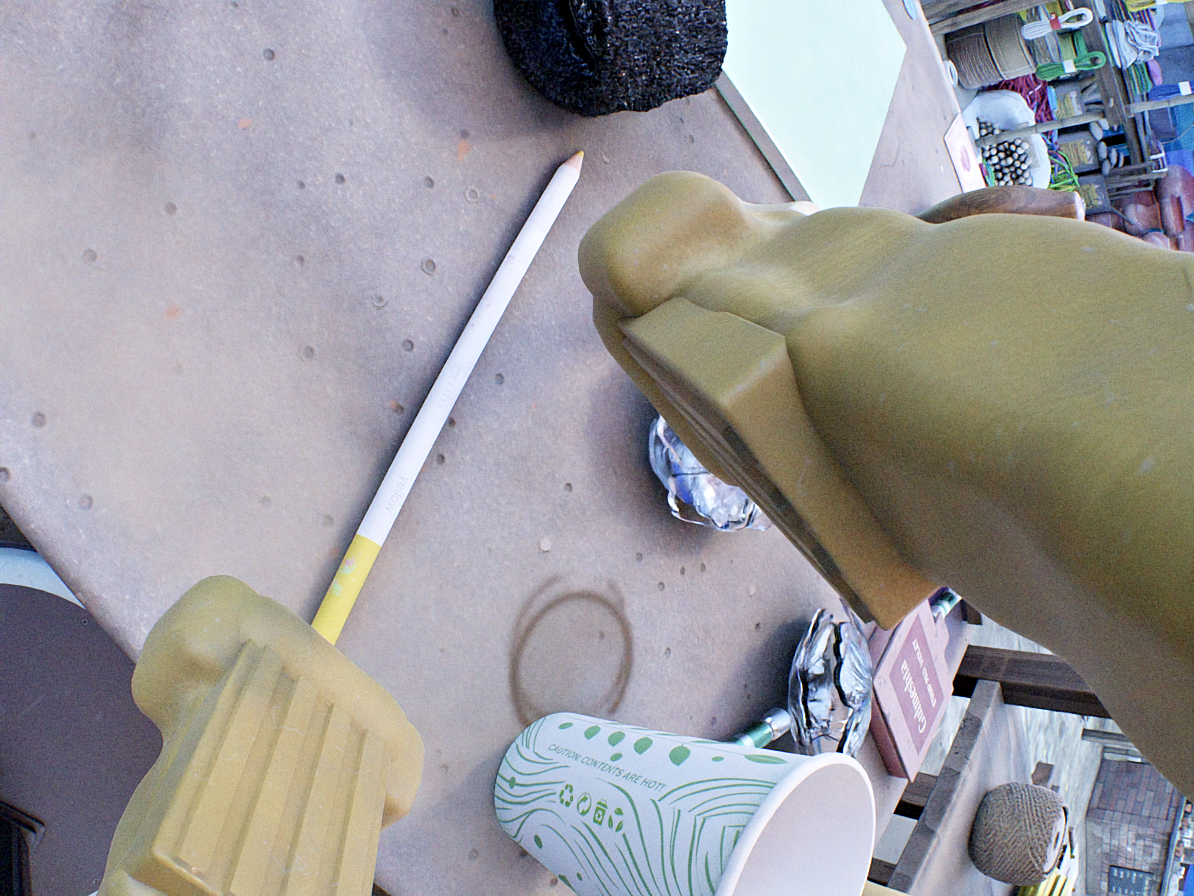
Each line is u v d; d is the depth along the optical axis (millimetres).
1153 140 3553
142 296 168
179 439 175
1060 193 210
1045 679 520
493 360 244
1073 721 4389
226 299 184
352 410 210
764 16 345
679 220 60
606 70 223
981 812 518
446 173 231
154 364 170
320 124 201
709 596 317
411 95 222
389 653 215
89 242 158
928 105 520
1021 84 3083
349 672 80
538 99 258
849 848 205
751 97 332
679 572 304
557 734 237
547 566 258
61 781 606
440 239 230
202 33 174
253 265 189
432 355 228
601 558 275
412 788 80
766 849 222
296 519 197
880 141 451
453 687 230
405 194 221
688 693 308
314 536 201
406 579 220
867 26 431
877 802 436
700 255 61
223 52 179
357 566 201
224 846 50
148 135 166
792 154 354
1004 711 561
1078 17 2239
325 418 204
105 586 160
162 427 172
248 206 187
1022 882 478
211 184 180
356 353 211
